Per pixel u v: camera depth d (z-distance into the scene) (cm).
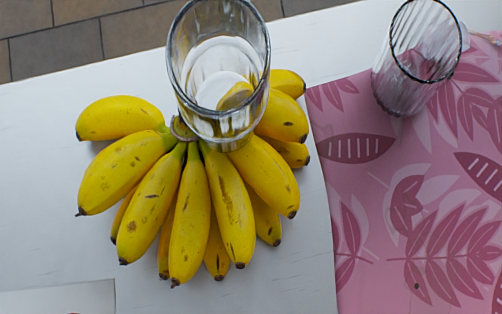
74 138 60.1
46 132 60.3
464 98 60.7
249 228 51.7
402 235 58.2
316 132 60.0
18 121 60.5
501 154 59.7
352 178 59.2
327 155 59.6
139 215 51.9
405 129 60.1
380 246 58.0
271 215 55.9
